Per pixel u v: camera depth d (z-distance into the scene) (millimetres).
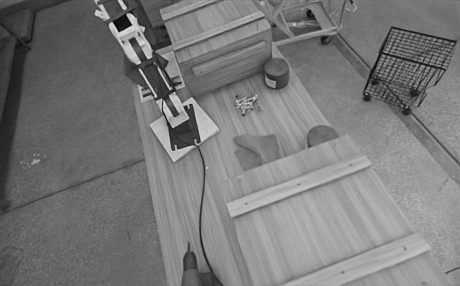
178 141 1078
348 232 623
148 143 1130
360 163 691
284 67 1108
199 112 1151
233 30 1070
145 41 838
